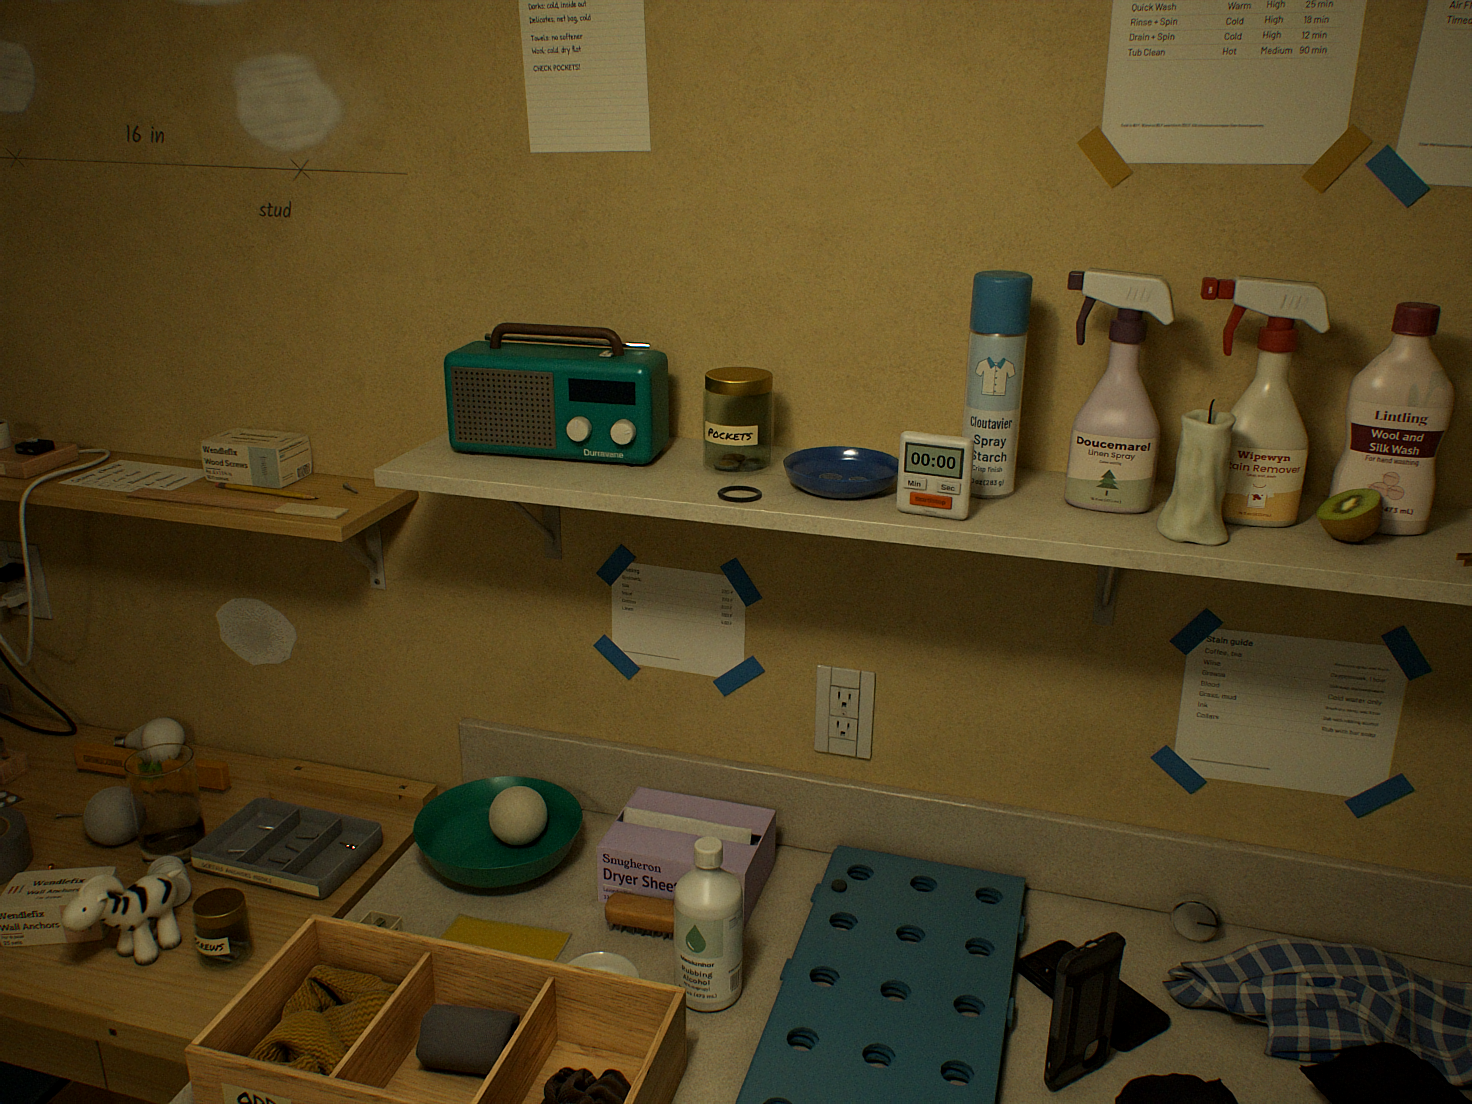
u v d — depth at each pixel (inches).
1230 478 45.98
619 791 63.76
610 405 51.53
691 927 49.56
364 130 56.38
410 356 59.60
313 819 63.55
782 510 47.63
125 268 62.53
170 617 69.44
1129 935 55.81
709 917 49.24
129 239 61.89
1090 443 47.01
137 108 59.30
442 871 57.28
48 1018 52.04
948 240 50.74
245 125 57.96
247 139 58.20
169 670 70.80
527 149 54.51
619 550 59.81
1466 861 53.26
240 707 70.21
